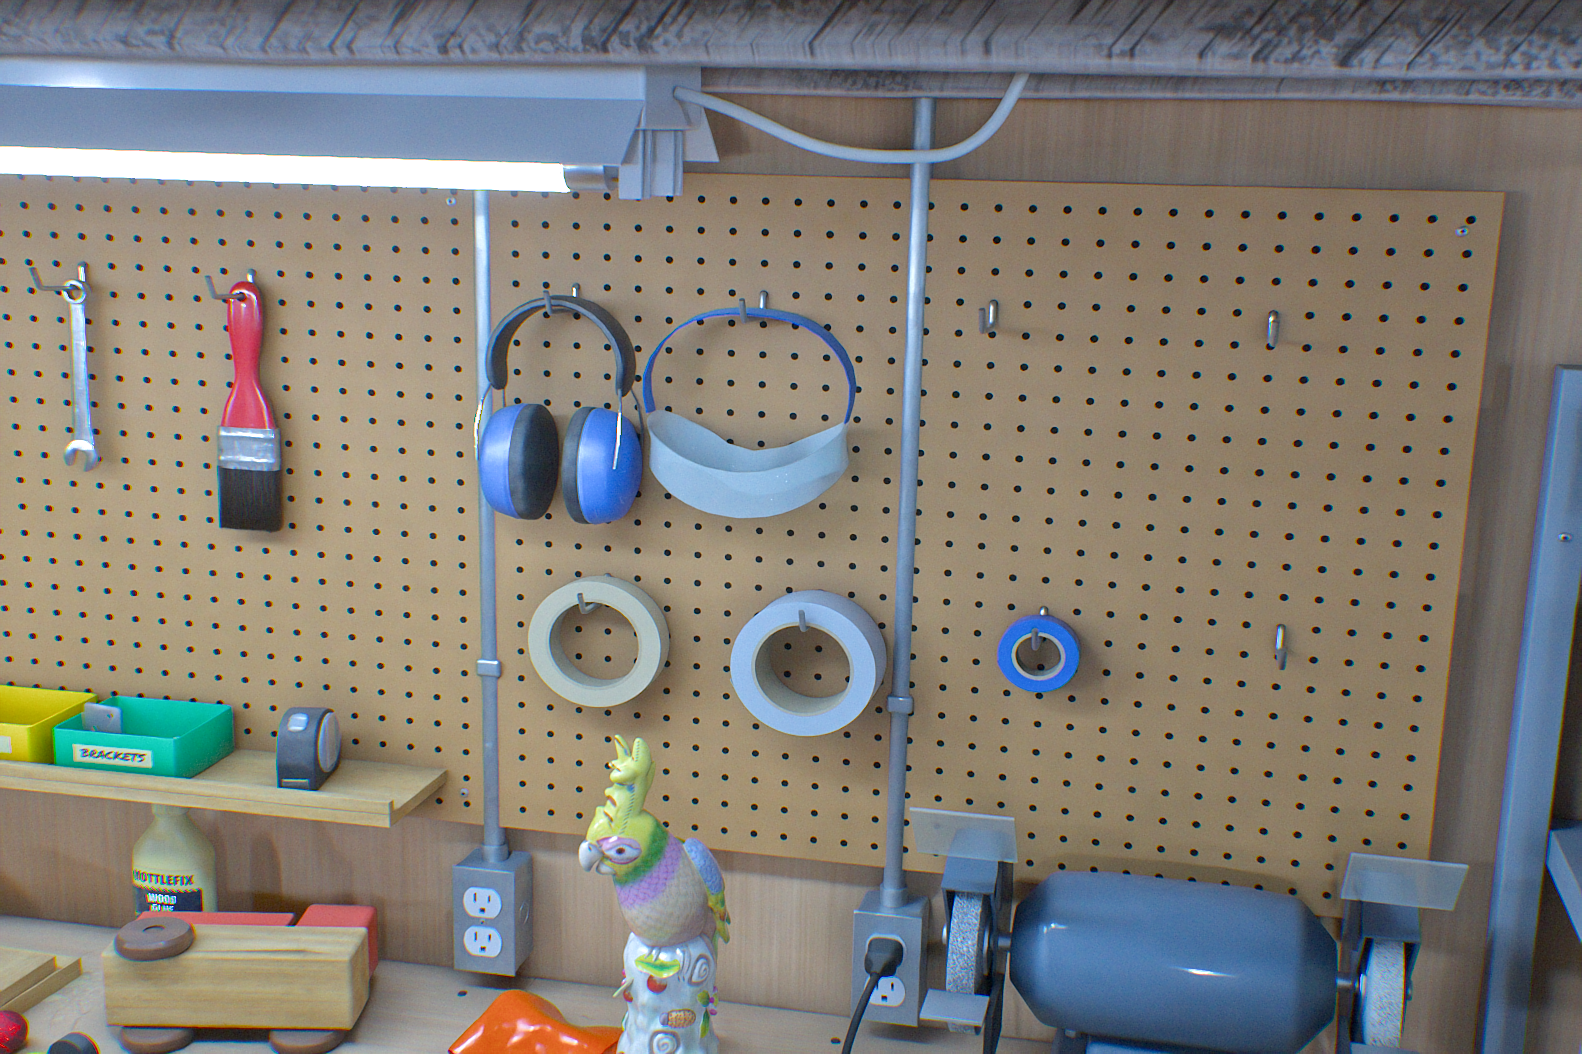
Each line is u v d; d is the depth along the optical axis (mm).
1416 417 1337
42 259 1554
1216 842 1443
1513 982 1407
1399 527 1357
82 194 1532
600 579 1484
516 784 1569
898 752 1482
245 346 1506
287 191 1491
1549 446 1326
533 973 1639
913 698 1472
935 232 1383
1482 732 1405
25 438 1597
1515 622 1381
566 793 1560
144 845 1600
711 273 1428
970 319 1392
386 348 1503
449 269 1476
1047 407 1394
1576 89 1025
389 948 1666
